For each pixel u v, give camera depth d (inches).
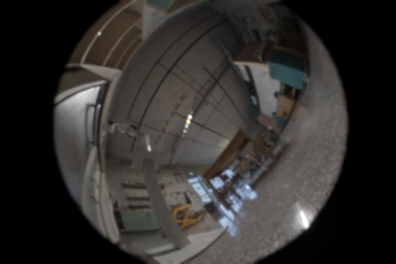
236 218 13.48
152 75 95.28
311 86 11.99
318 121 5.90
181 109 148.97
